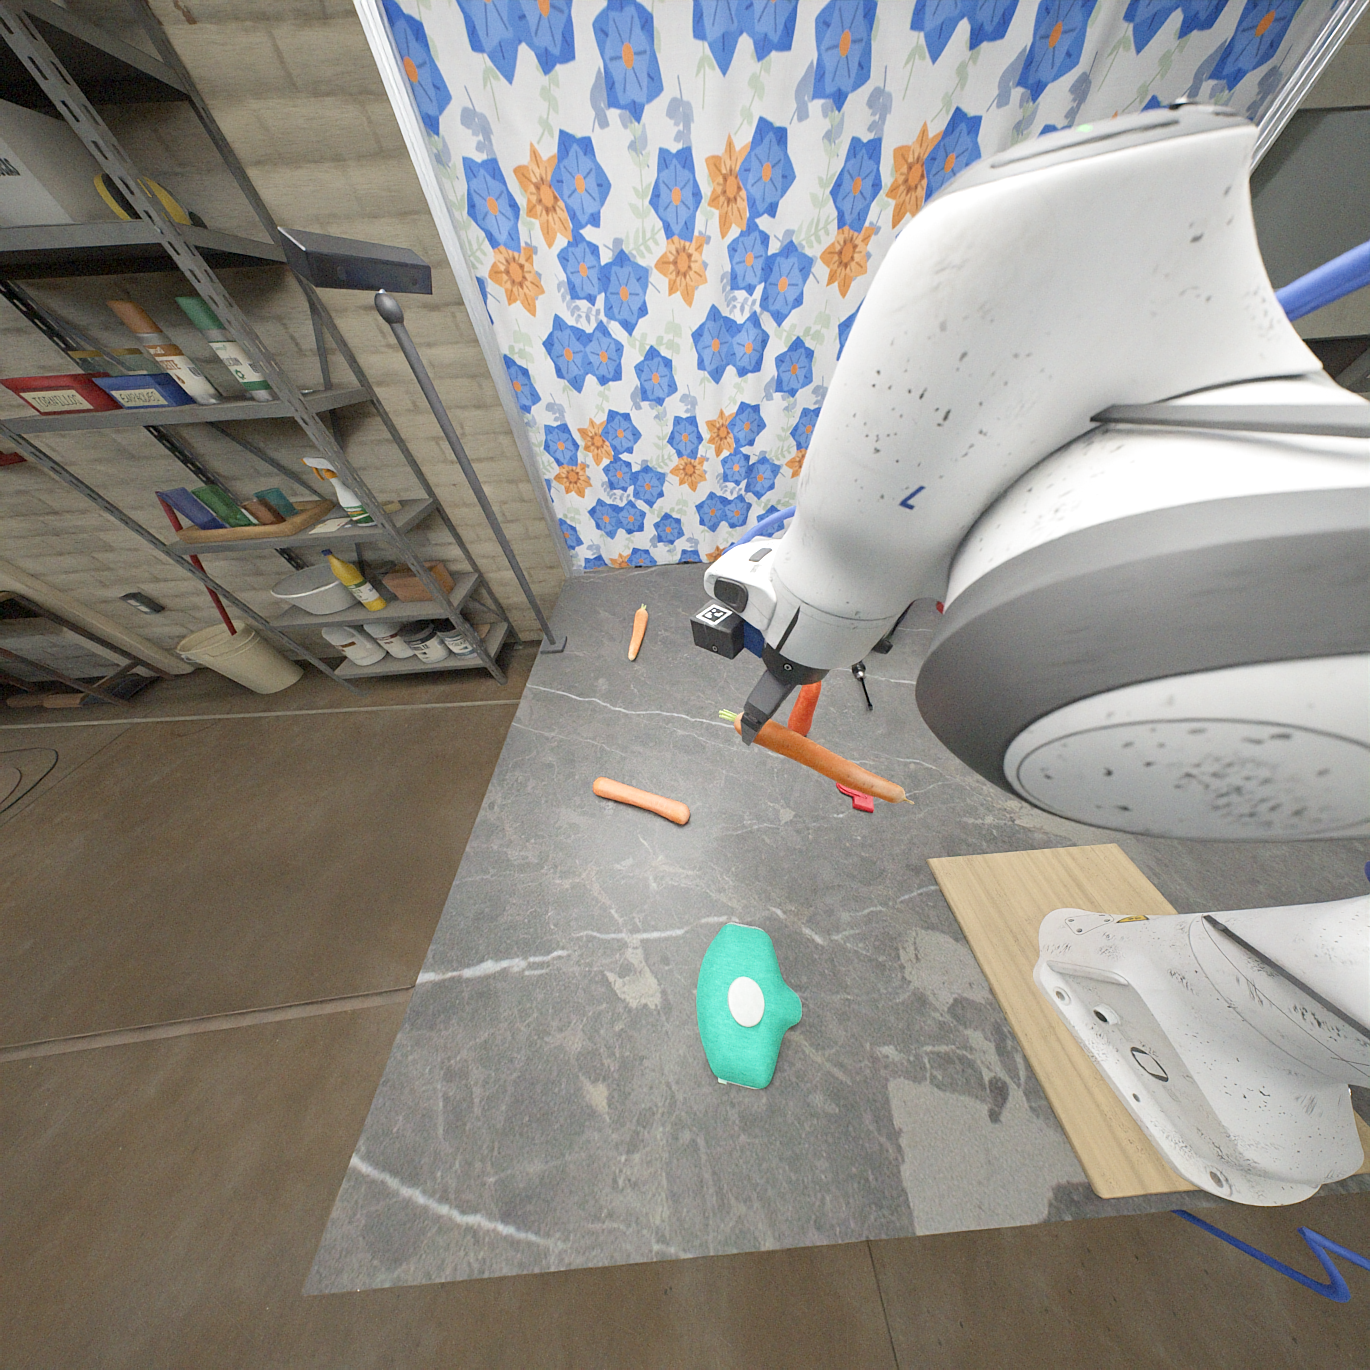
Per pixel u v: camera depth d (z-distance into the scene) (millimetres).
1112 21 477
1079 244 74
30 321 998
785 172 559
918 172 560
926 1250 712
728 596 227
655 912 440
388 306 384
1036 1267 694
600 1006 380
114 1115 887
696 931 424
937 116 523
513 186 548
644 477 890
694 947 413
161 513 1461
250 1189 800
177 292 1012
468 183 541
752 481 923
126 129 819
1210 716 60
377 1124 329
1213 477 69
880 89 508
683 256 615
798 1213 287
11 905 1246
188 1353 671
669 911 440
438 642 1766
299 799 1491
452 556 1715
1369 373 882
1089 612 68
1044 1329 652
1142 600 63
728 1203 292
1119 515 76
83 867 1329
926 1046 349
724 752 600
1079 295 79
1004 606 82
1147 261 76
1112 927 345
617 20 454
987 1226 279
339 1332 679
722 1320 671
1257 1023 247
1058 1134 309
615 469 876
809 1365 638
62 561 1578
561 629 872
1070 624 71
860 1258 709
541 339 688
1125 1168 290
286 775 1579
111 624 1841
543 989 392
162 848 1367
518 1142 318
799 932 419
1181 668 60
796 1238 279
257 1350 670
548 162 534
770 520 230
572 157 534
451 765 1578
